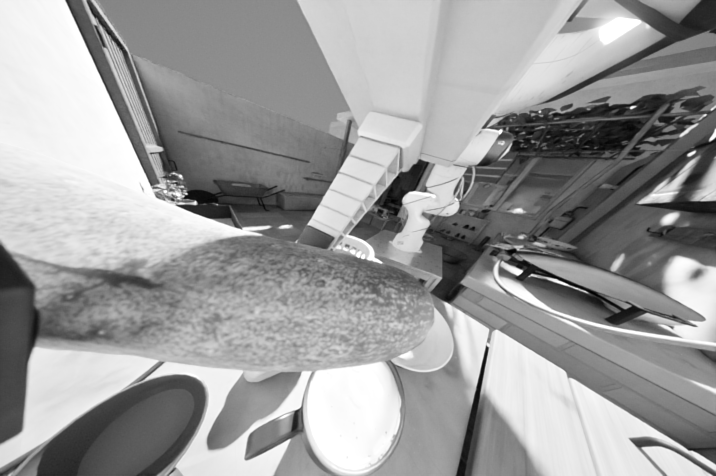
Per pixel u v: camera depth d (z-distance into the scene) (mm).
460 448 158
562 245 1183
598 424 191
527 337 480
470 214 3068
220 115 2122
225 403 157
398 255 729
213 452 131
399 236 814
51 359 164
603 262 954
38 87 455
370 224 3279
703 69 1545
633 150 1769
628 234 959
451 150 68
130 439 124
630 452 172
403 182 9906
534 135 1750
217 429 142
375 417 111
